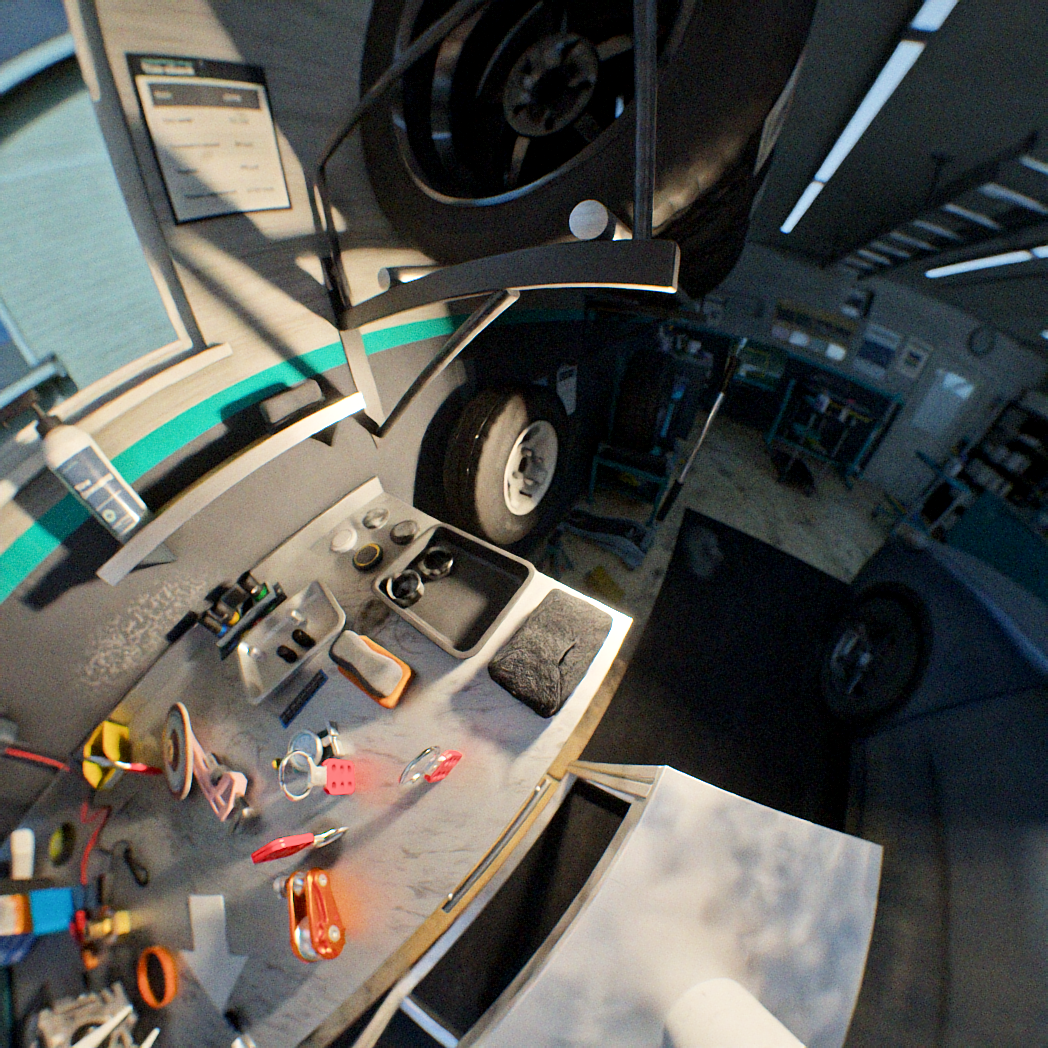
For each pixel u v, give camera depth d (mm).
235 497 344
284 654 302
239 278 194
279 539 448
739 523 1683
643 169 83
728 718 856
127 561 154
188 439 243
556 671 294
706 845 142
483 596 398
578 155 124
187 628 306
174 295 144
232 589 371
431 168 196
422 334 519
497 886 469
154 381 162
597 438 1811
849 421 1953
